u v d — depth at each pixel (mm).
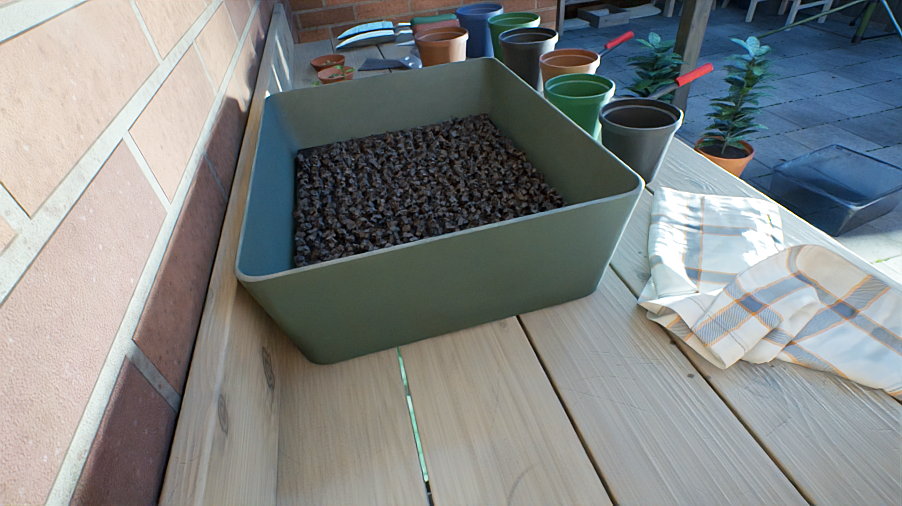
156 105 310
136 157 265
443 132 562
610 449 302
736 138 1889
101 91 244
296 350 390
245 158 465
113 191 233
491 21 882
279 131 553
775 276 372
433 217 429
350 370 369
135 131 271
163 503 201
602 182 383
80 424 173
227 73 523
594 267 374
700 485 280
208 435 225
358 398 348
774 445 295
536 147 499
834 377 328
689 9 2059
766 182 1991
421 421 329
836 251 428
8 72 179
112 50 267
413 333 371
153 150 289
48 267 176
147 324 236
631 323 382
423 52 808
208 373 255
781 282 369
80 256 196
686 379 337
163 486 208
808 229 456
